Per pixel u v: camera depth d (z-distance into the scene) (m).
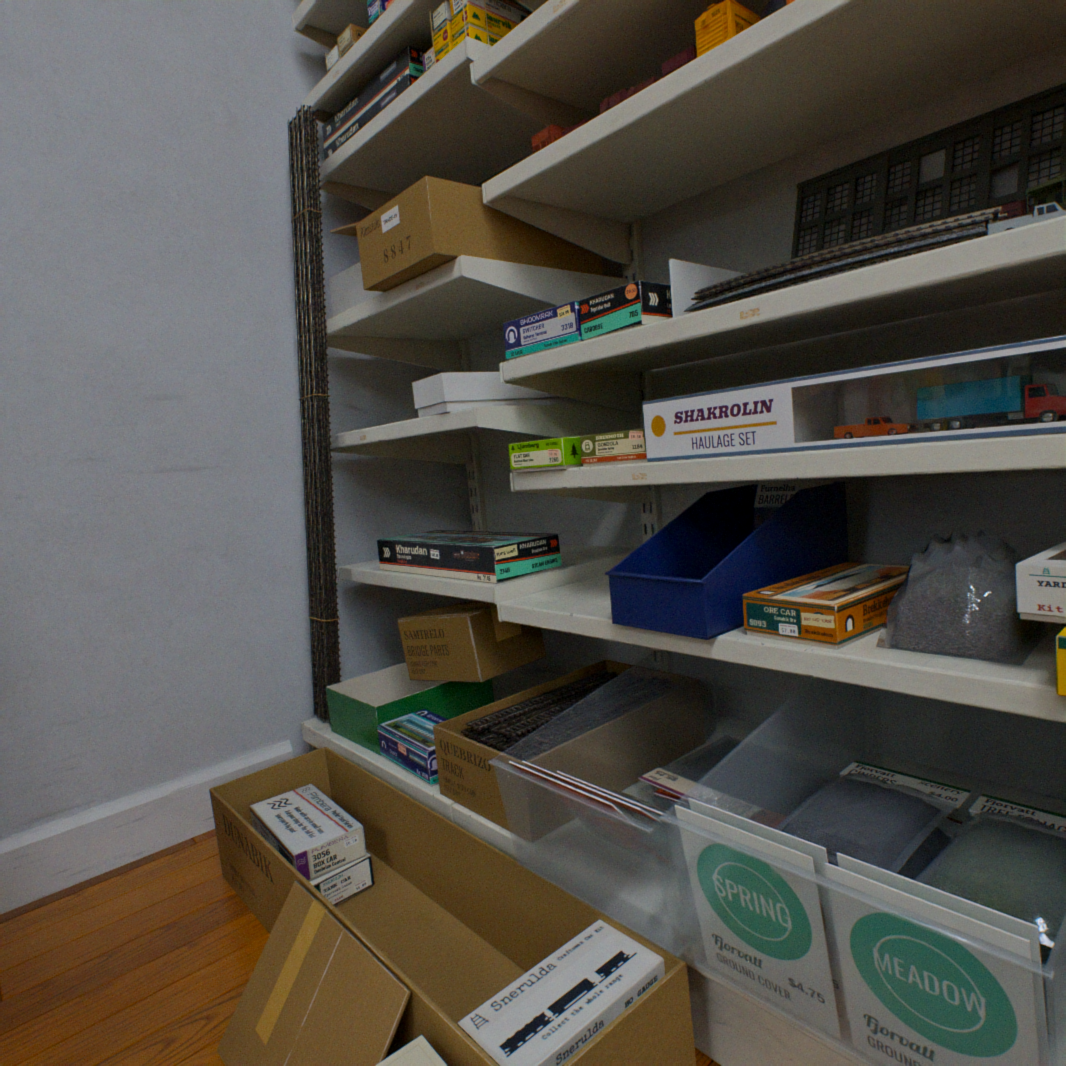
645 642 0.665
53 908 0.880
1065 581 0.418
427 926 0.773
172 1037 0.655
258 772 0.942
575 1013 0.494
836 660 0.524
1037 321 0.649
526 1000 0.511
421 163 1.082
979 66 0.620
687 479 0.649
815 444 0.557
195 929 0.812
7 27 0.872
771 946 0.455
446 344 1.270
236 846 0.843
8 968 0.774
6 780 0.889
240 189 1.062
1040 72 0.621
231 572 1.066
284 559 1.120
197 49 1.017
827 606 0.532
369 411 1.213
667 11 0.711
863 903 0.389
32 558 0.901
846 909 0.399
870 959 0.398
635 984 0.518
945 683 0.469
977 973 0.351
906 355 0.737
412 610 1.280
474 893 0.743
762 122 0.691
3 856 0.879
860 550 0.803
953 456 0.481
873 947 0.394
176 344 1.008
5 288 0.877
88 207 0.933
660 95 0.611
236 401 1.065
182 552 1.020
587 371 0.911
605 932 0.574
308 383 1.053
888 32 0.553
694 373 0.935
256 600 1.092
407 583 0.982
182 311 1.012
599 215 0.919
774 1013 0.498
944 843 0.584
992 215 0.495
